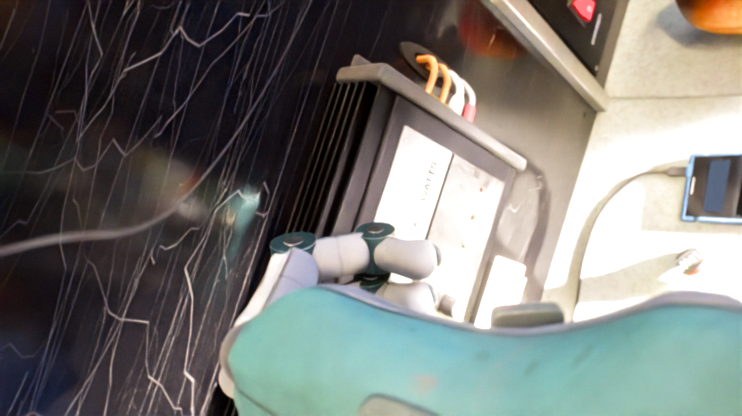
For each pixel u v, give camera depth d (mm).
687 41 544
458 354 84
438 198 350
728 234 468
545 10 482
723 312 65
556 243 589
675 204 509
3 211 228
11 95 223
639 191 539
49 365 252
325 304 100
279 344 100
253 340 106
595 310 540
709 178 482
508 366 78
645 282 510
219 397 322
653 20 579
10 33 220
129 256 270
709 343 62
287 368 95
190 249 292
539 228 556
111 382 274
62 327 253
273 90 309
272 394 98
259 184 314
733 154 474
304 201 319
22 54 223
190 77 274
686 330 64
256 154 309
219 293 309
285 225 332
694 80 528
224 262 308
